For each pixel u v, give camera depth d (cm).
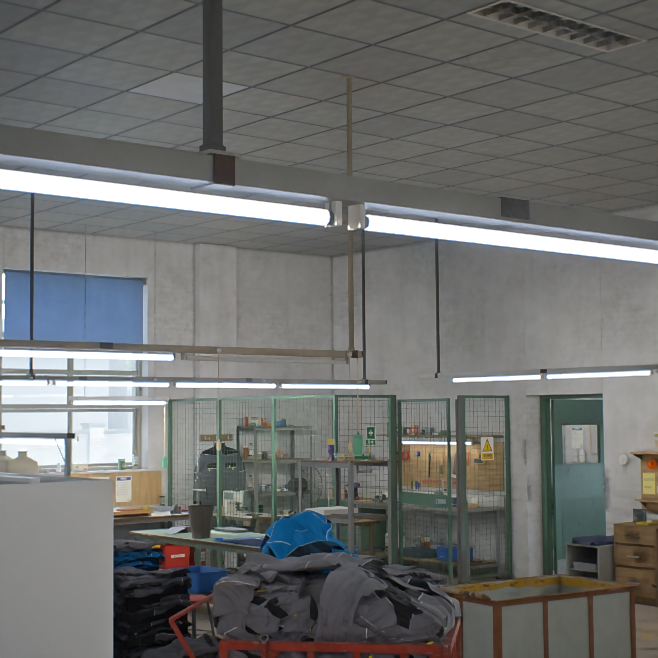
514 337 1459.1
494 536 1471.8
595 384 1365.9
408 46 742.4
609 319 1354.6
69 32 710.3
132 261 1524.5
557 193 1243.0
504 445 1464.9
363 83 824.6
